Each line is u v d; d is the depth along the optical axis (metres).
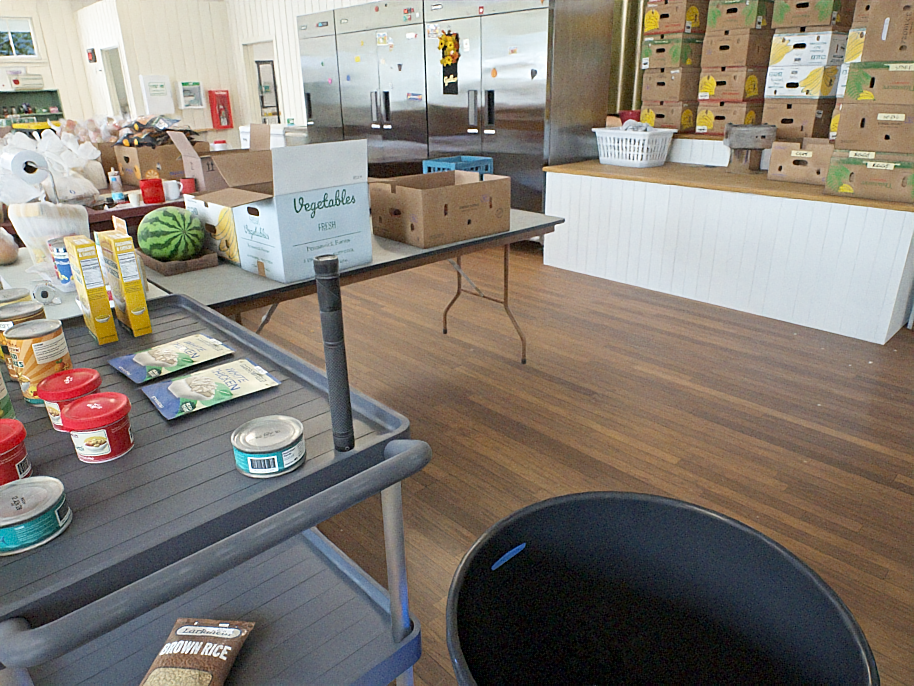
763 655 0.988
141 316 1.152
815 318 3.619
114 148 4.347
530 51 4.646
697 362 3.225
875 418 2.654
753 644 1.007
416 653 0.927
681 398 2.863
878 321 3.381
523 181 5.046
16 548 0.608
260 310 4.114
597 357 3.308
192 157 3.696
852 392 2.880
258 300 2.070
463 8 4.999
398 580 0.880
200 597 1.019
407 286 4.542
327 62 6.539
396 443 0.751
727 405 2.791
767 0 4.295
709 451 2.448
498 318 3.887
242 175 2.230
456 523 2.077
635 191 4.252
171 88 9.692
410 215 2.517
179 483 0.719
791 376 3.050
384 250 2.507
